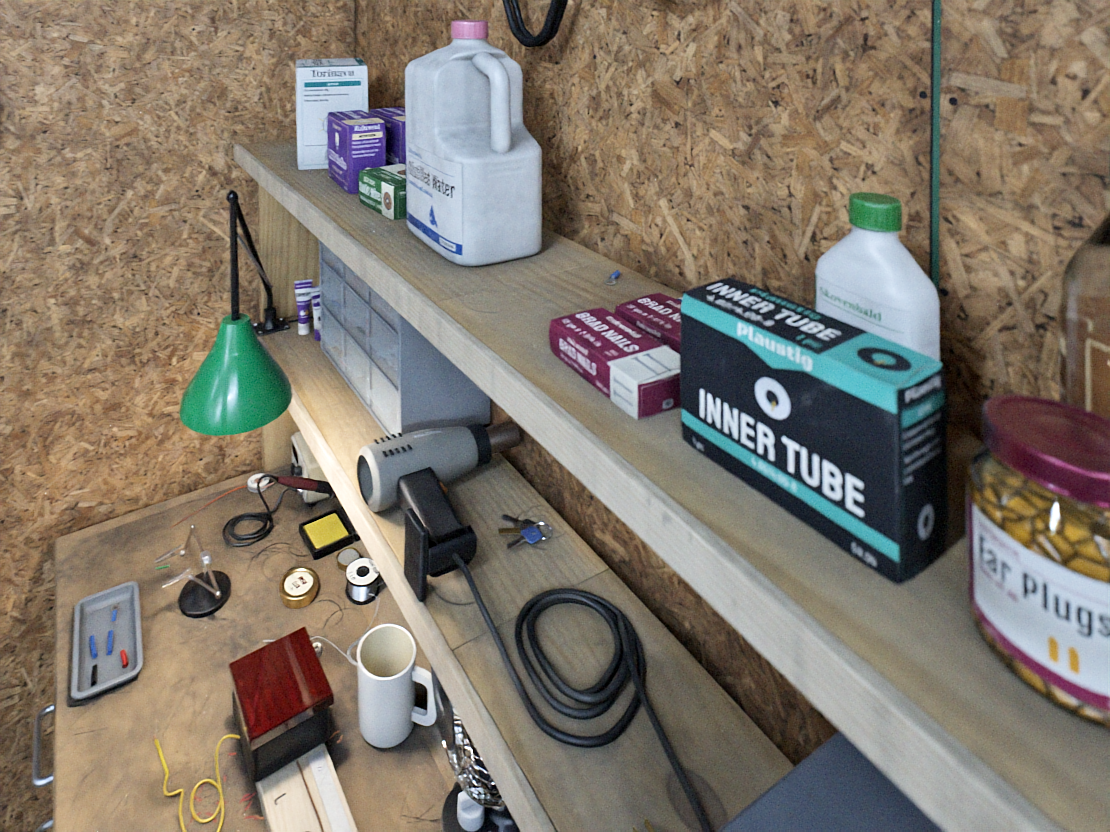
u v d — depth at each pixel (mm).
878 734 344
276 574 1262
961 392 563
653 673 749
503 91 854
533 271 833
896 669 356
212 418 921
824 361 431
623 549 902
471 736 718
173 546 1327
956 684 349
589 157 945
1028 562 343
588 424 544
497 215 849
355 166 1140
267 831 896
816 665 370
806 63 671
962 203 559
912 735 330
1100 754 320
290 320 1512
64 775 962
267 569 1273
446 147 862
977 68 548
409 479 949
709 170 773
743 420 478
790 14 685
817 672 369
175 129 1470
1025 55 521
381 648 1054
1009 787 306
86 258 1397
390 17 1479
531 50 1054
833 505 429
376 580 1223
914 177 589
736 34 739
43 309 1363
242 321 979
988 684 350
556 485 1019
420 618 814
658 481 482
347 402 1225
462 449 1015
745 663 747
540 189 881
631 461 502
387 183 1025
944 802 320
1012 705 341
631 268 880
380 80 1530
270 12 1559
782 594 395
